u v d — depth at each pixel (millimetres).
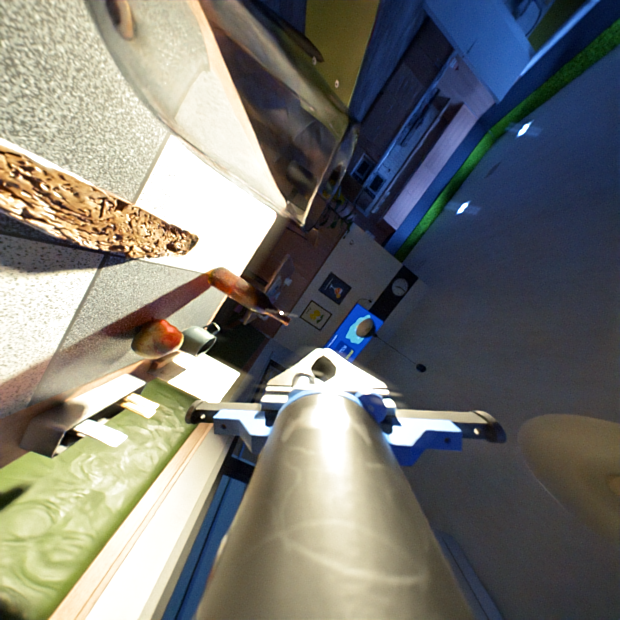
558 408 821
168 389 725
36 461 388
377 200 3211
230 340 1388
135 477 471
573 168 1468
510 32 2138
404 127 2640
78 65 95
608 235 1028
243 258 445
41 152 101
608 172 1223
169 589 424
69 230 125
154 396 666
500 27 2117
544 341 997
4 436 182
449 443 62
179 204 198
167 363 393
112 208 138
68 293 155
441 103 3054
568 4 2841
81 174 120
